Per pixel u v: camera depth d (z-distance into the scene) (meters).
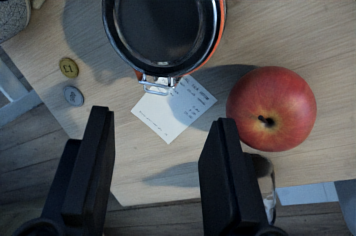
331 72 0.203
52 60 0.279
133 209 1.710
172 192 0.338
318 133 0.234
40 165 1.759
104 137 0.079
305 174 0.262
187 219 1.593
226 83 0.234
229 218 0.069
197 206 1.498
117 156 0.332
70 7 0.239
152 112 0.277
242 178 0.075
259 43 0.207
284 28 0.196
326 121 0.225
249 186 0.073
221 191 0.078
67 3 0.238
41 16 0.254
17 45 0.283
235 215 0.069
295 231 1.372
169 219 1.648
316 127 0.231
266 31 0.201
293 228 1.364
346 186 0.311
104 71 0.267
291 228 1.368
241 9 0.198
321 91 0.213
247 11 0.197
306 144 0.243
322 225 1.292
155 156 0.311
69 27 0.251
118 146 0.321
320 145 0.239
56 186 0.072
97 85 0.279
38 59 0.284
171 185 0.331
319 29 0.190
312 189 0.504
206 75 0.236
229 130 0.088
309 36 0.194
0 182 2.066
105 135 0.079
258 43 0.208
